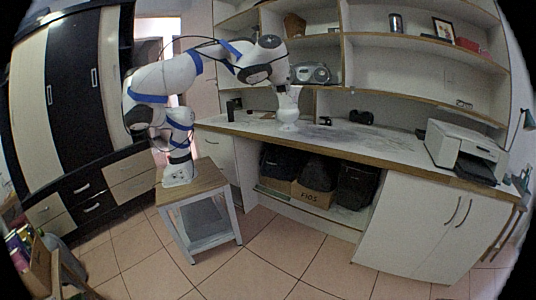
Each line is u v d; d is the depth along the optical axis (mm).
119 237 964
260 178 1342
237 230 964
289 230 1135
